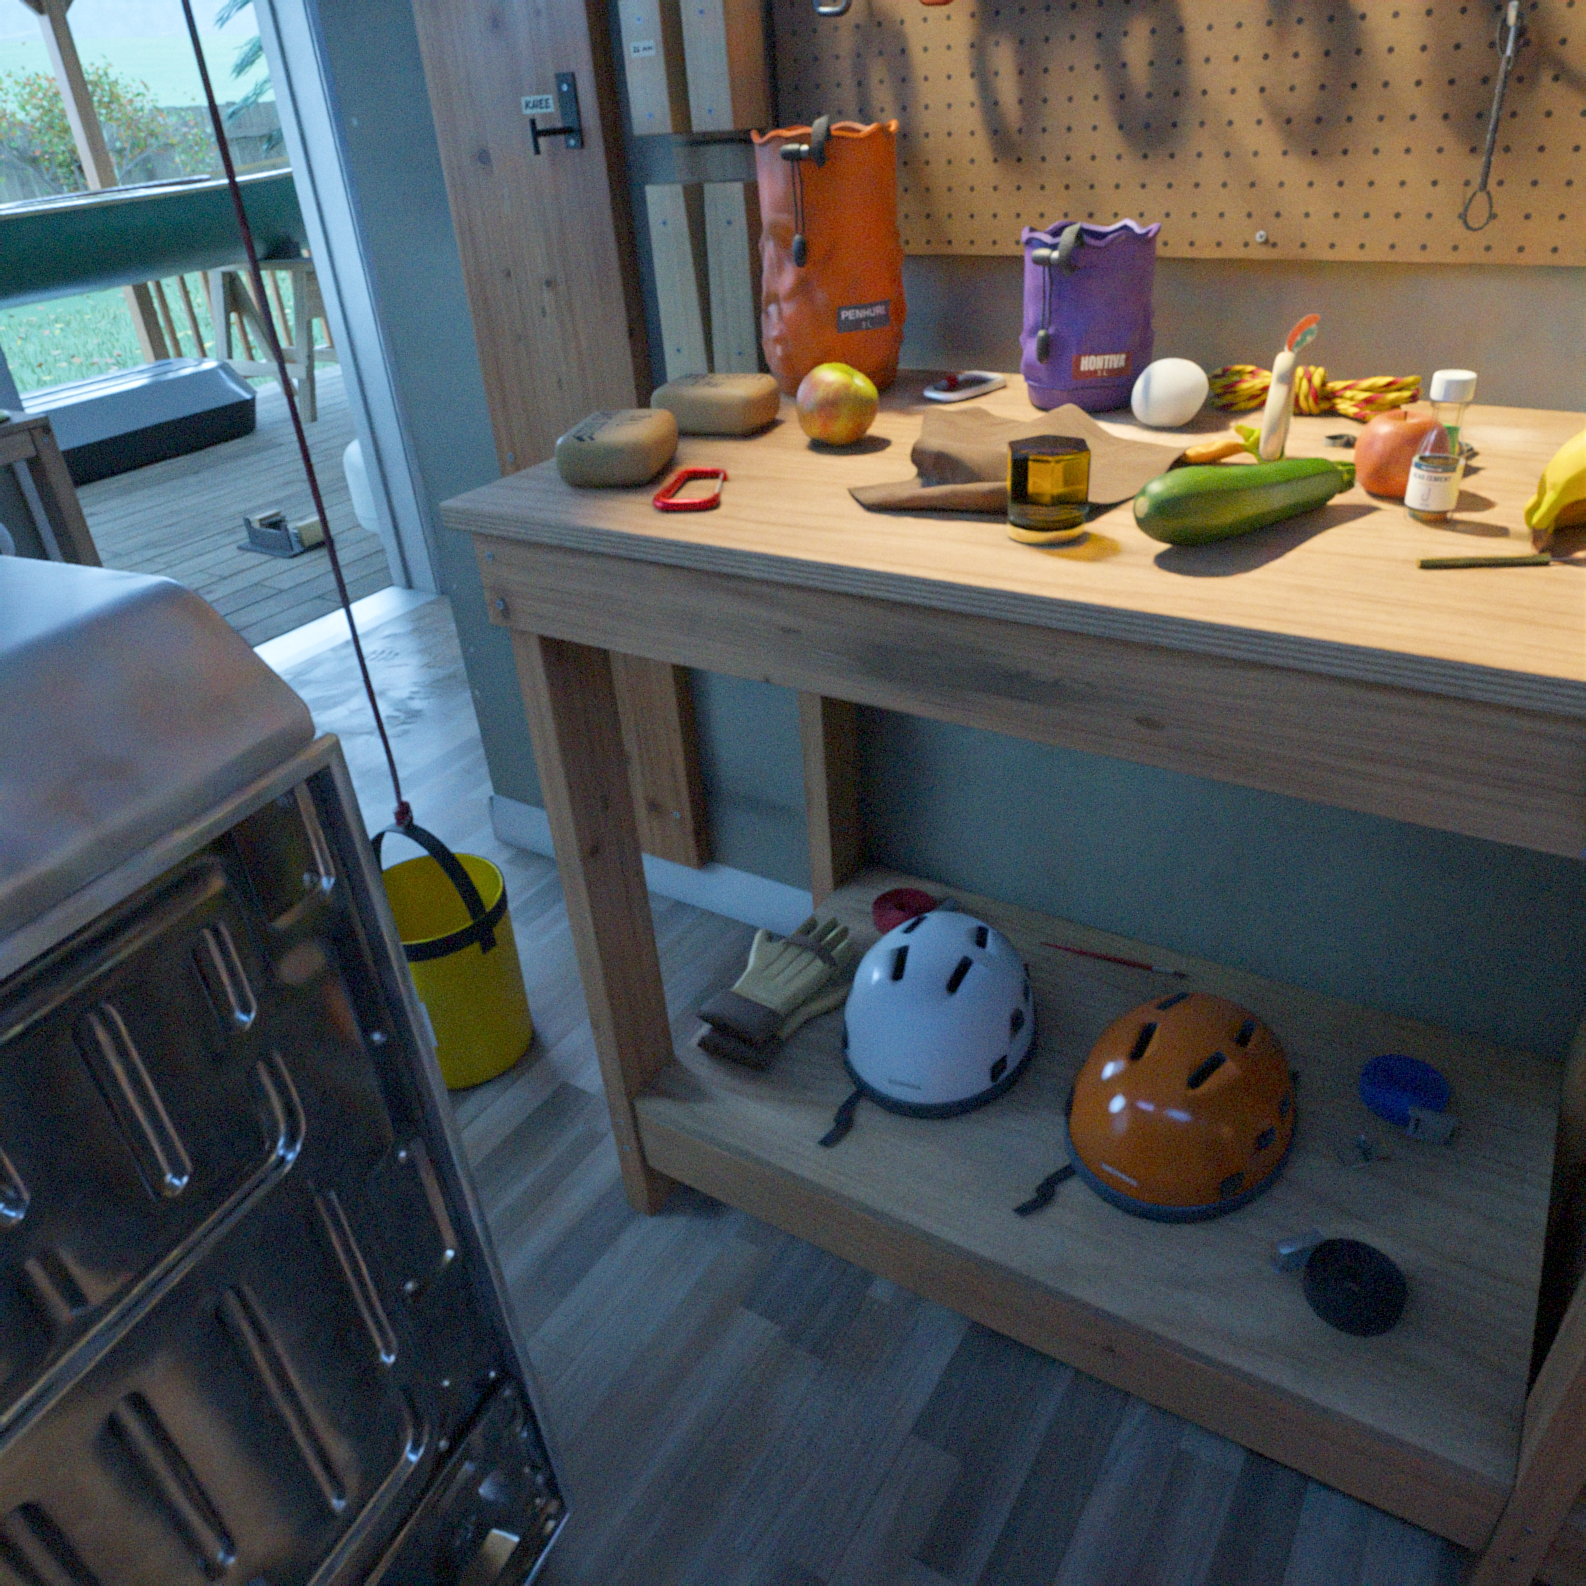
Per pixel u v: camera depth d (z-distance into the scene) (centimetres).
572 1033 175.4
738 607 89.0
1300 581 72.9
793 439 109.9
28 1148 55.6
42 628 60.0
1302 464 81.4
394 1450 85.3
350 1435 80.6
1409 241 102.1
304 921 71.4
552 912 202.0
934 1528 111.7
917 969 131.3
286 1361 73.8
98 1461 61.9
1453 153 97.5
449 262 164.5
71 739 56.9
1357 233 103.9
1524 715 63.0
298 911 71.2
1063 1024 141.4
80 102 506.8
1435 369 107.7
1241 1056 117.3
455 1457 93.9
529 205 148.1
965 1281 117.9
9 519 237.4
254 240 506.3
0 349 227.9
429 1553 92.6
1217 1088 114.4
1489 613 67.2
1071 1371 124.6
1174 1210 114.7
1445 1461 94.8
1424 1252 111.1
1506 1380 99.6
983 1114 130.0
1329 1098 128.5
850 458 103.1
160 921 60.6
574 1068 169.0
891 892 162.6
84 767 56.6
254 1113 68.2
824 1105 132.8
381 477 325.3
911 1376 125.3
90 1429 61.1
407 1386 86.1
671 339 141.5
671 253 135.9
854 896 166.4
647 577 92.5
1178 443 100.8
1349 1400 99.3
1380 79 97.7
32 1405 58.5
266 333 582.4
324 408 573.0
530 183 146.5
